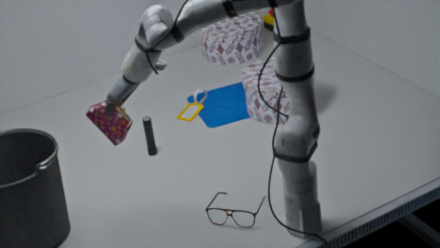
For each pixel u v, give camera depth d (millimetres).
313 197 2064
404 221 3038
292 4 1847
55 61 2950
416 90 2730
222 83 2932
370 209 2187
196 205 2297
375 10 2821
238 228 2183
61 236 2194
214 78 2973
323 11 3128
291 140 1960
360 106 2677
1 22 2779
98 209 2332
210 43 3039
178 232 2197
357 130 2549
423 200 2237
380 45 2870
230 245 2123
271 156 2475
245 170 2424
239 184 2364
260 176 2387
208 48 3062
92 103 2913
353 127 2567
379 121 2581
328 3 3075
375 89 2767
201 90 2903
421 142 2446
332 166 2390
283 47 1858
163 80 3007
